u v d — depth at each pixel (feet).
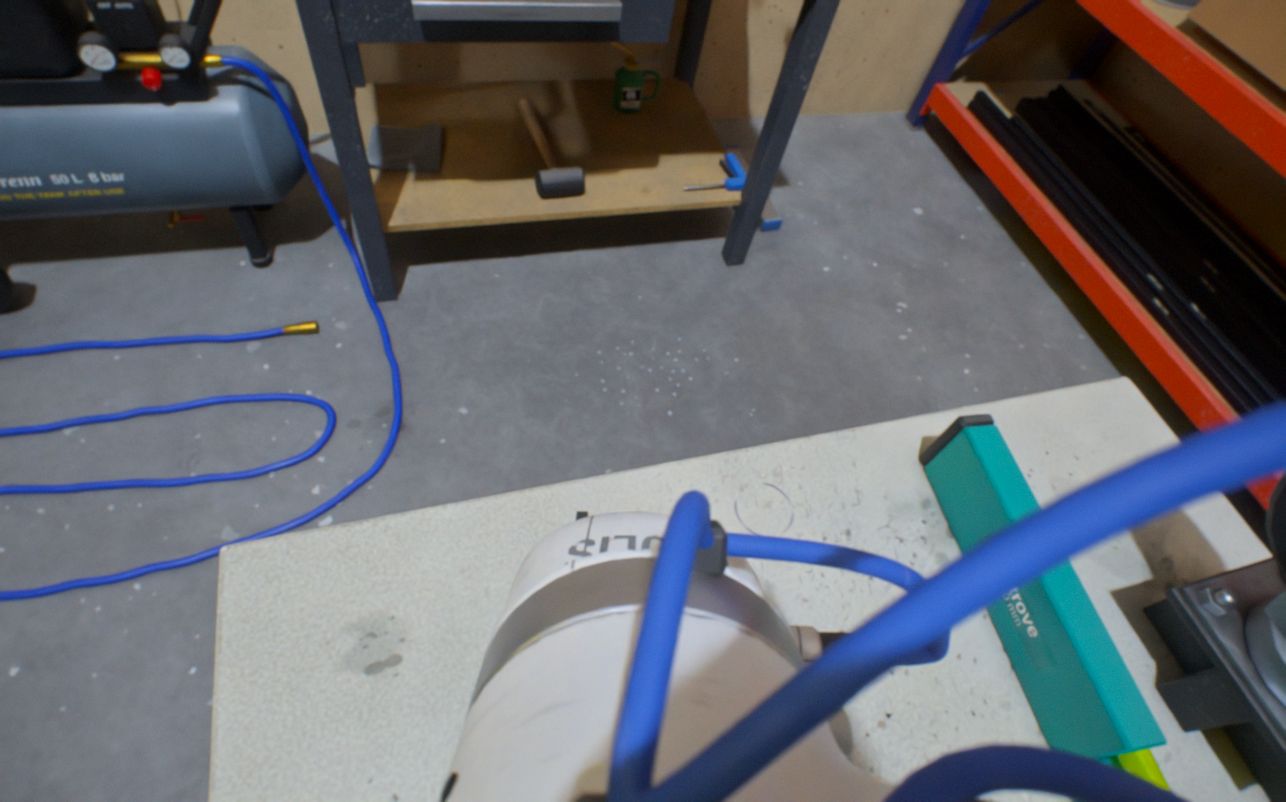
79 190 3.773
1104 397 1.566
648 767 0.250
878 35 6.252
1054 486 1.399
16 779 2.895
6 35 3.197
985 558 0.212
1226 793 1.098
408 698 0.999
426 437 4.112
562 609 0.438
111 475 3.694
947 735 1.084
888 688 1.113
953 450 1.275
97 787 2.921
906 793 0.241
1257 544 1.392
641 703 0.260
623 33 3.521
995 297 5.637
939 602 0.215
